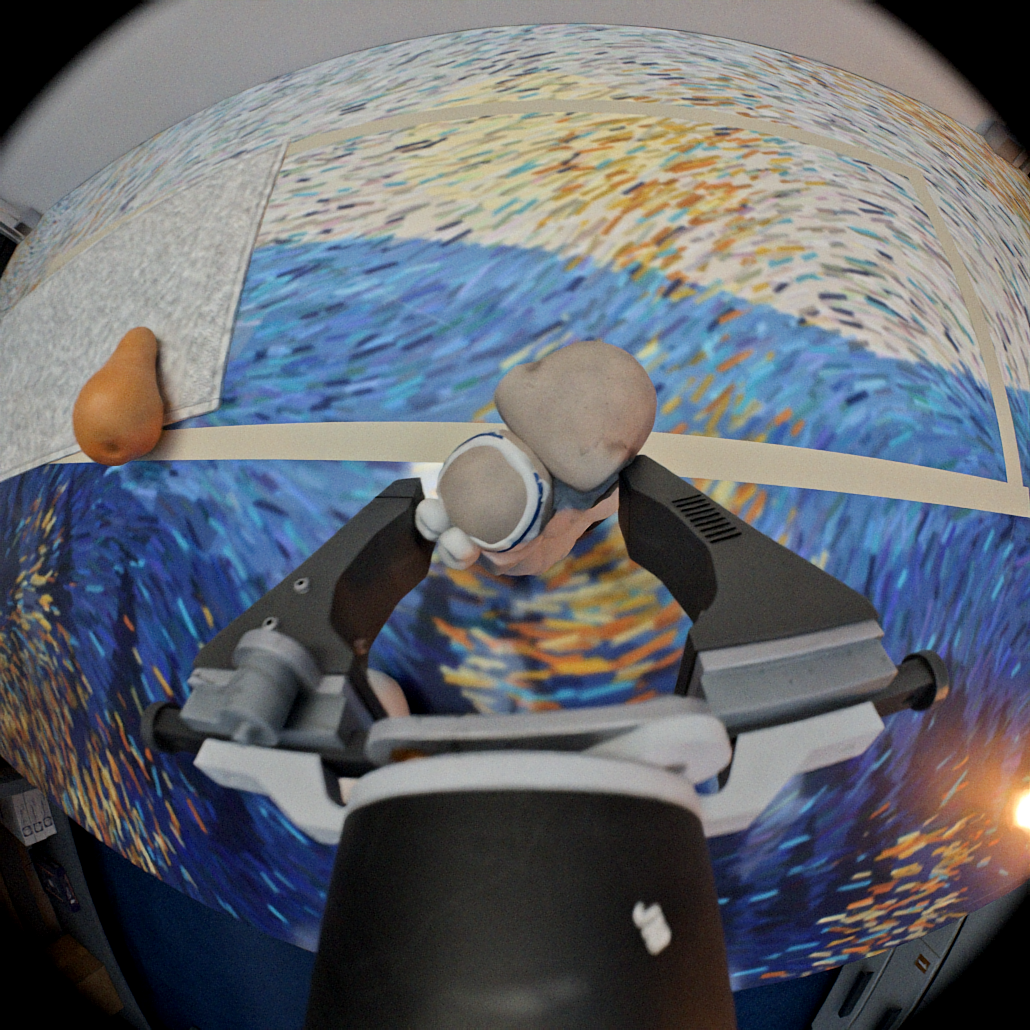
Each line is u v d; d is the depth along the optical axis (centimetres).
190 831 21.3
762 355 21.1
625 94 25.0
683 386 21.4
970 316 19.5
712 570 9.0
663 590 20.3
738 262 22.0
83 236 32.9
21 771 24.2
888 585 18.7
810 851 17.2
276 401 24.1
